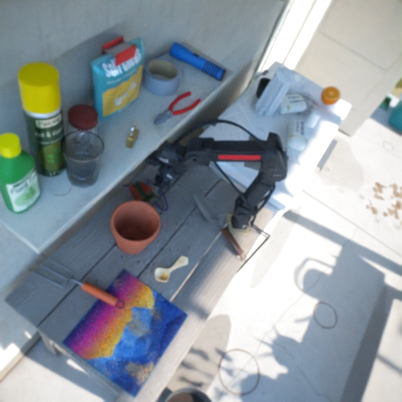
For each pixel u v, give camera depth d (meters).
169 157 1.100
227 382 1.863
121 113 0.904
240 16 1.463
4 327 1.298
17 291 1.090
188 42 1.197
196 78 1.049
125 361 1.055
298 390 1.921
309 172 1.627
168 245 1.294
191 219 1.377
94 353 1.047
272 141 1.028
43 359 1.721
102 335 1.079
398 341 2.219
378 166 3.094
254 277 2.232
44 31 0.636
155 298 1.177
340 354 2.088
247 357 1.958
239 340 1.998
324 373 2.004
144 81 0.963
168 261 1.260
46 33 0.643
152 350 1.089
